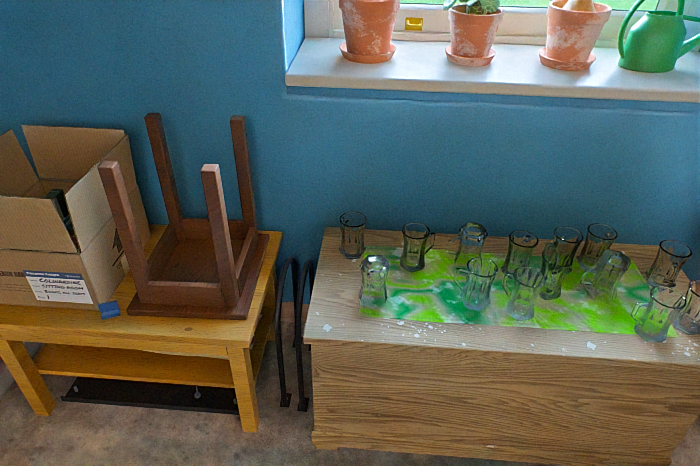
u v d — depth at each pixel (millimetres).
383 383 1142
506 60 1273
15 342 1242
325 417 1238
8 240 1058
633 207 1333
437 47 1358
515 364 1069
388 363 1099
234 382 1235
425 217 1404
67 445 1324
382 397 1173
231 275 1104
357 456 1310
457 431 1229
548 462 1264
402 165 1313
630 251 1288
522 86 1137
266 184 1381
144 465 1282
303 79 1167
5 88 1272
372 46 1217
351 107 1230
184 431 1361
